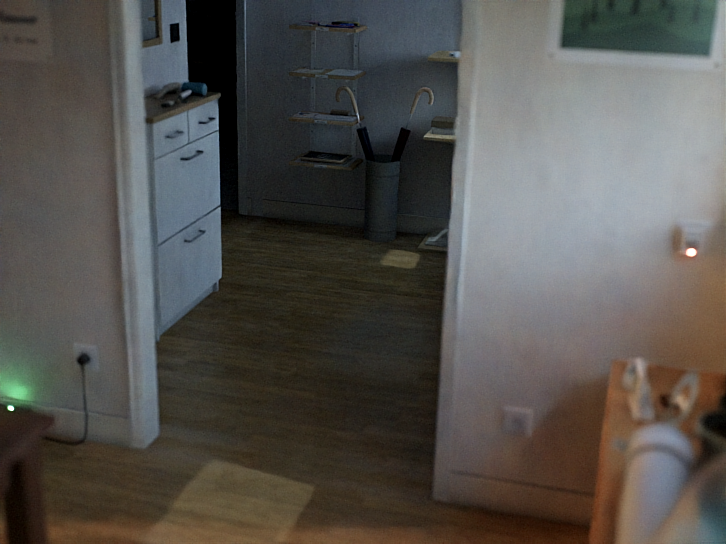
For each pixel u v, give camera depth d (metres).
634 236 2.543
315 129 5.454
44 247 3.036
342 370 3.779
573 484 2.816
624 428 2.237
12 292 3.122
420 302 4.483
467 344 2.764
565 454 2.793
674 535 1.410
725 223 2.473
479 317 2.729
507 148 2.558
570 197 2.555
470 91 2.524
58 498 2.896
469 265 2.688
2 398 3.259
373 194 5.233
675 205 2.491
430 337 4.107
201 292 4.311
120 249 2.952
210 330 4.108
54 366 3.171
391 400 3.554
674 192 2.481
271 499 2.924
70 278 3.047
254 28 5.361
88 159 2.896
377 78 5.269
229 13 7.268
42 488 1.870
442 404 2.838
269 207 5.666
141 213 2.964
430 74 5.187
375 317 4.297
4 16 2.818
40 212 2.999
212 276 4.411
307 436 3.288
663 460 1.866
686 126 2.423
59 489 2.941
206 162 4.202
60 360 3.157
